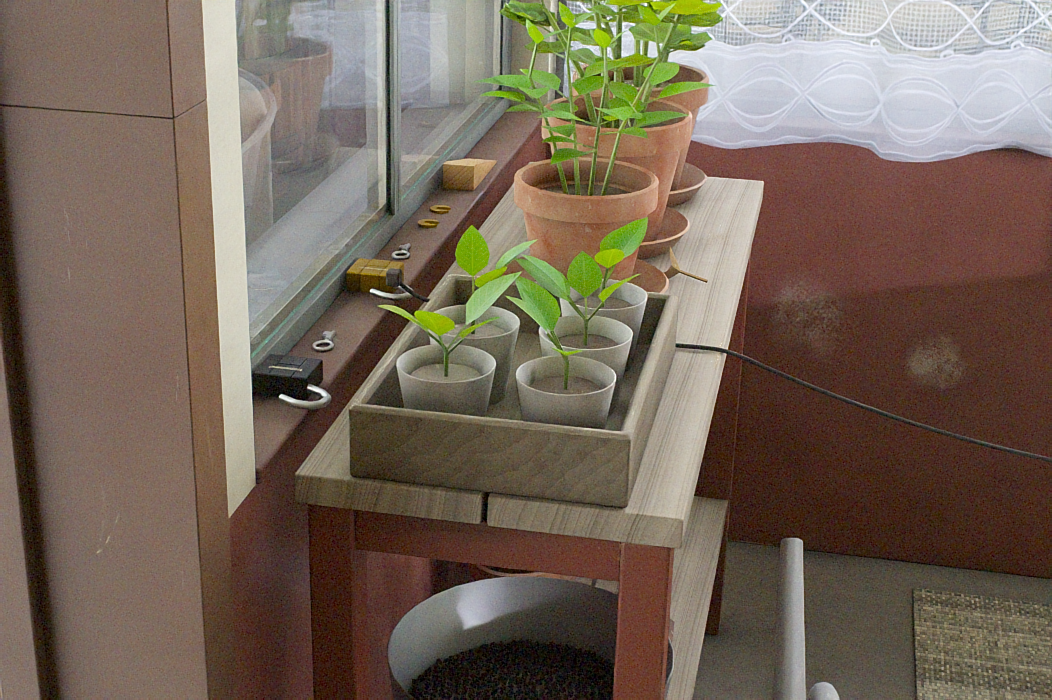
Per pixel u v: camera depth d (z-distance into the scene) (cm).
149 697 105.9
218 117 99.9
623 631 115.0
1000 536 223.1
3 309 96.1
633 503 112.4
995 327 212.2
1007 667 202.0
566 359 113.9
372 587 148.1
